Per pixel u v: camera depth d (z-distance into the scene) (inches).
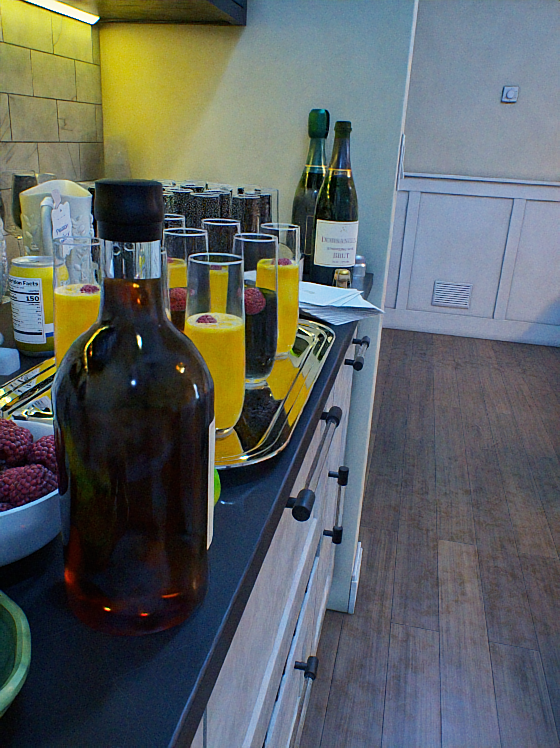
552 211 153.43
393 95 49.89
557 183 150.13
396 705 56.54
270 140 53.00
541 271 158.46
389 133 50.86
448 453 103.38
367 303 40.80
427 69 149.27
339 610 67.29
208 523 14.51
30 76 44.77
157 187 12.14
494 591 71.79
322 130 49.44
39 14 44.91
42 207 31.89
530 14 141.35
